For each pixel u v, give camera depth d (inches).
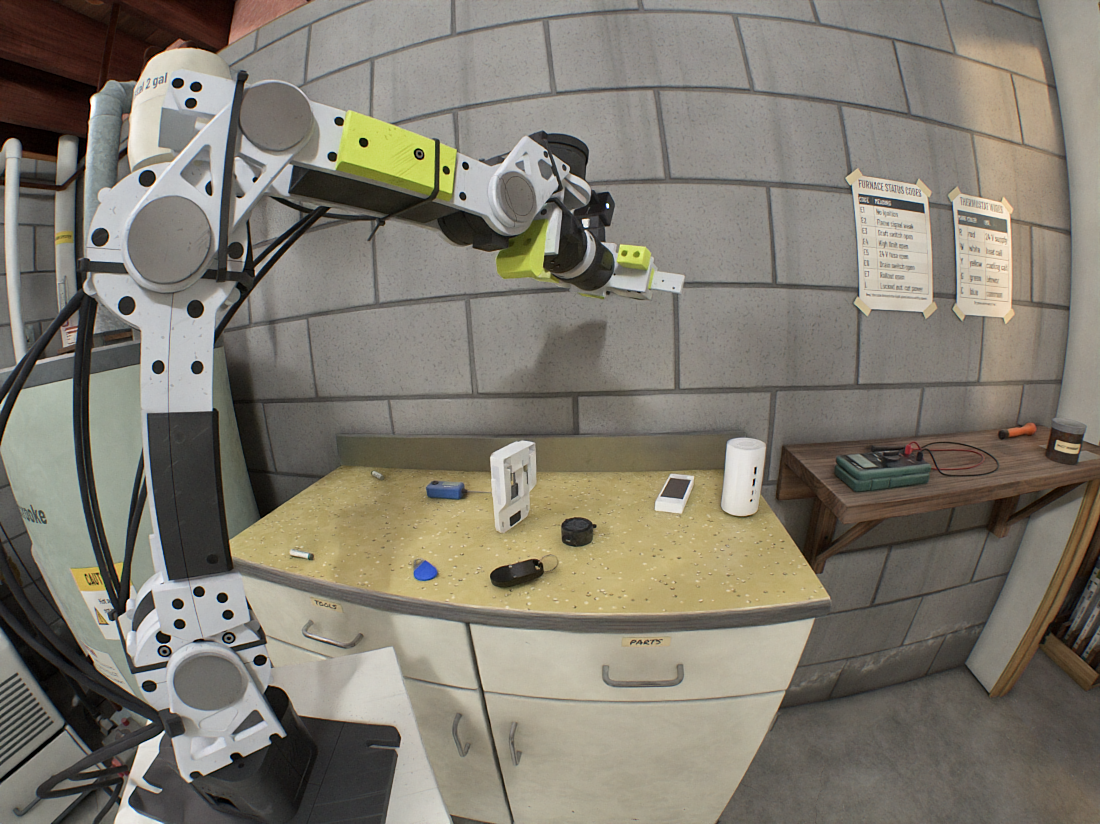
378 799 7.65
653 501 27.05
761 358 29.24
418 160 9.24
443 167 9.82
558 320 31.63
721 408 30.71
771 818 23.14
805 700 35.30
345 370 36.00
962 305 23.85
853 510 19.37
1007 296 22.23
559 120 28.07
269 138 6.34
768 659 16.59
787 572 17.36
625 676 18.20
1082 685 17.70
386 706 11.53
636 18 24.63
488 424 34.53
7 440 14.28
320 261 34.18
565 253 14.82
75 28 21.12
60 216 36.81
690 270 28.93
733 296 28.71
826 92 22.96
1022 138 18.18
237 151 6.01
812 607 14.92
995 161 19.78
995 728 20.46
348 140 7.80
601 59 26.16
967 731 22.10
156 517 5.78
